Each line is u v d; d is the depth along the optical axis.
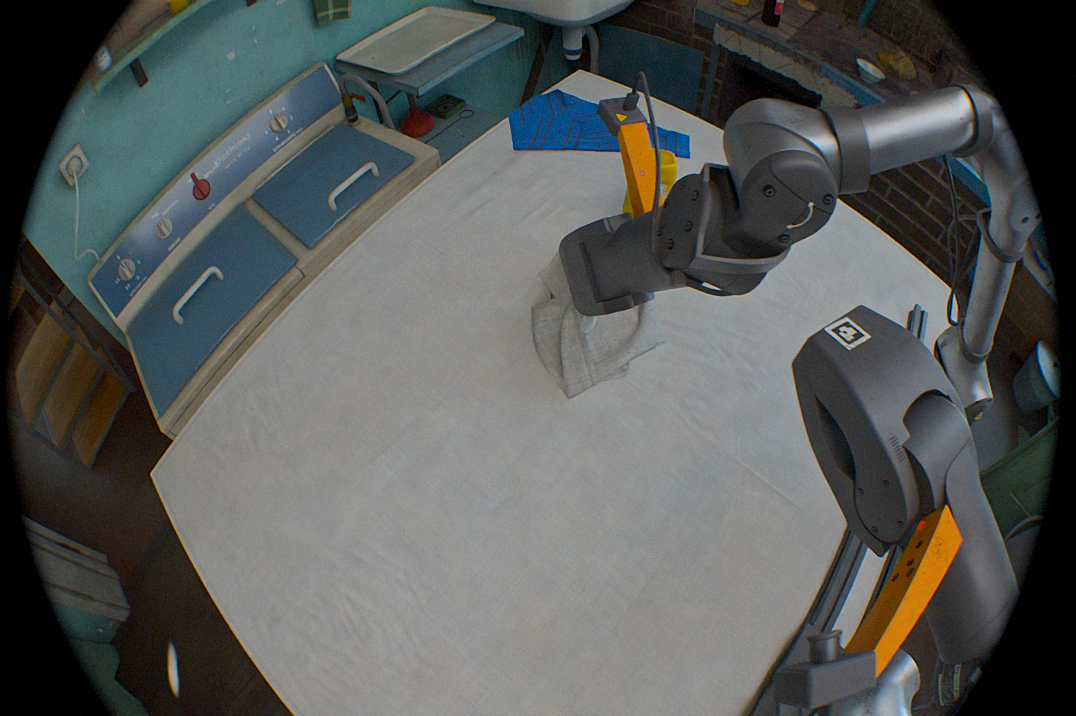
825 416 0.238
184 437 0.601
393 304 0.683
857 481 0.212
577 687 0.442
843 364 0.214
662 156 0.593
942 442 0.175
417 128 1.262
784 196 0.233
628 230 0.386
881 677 0.274
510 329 0.651
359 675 0.452
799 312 0.640
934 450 0.174
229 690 1.065
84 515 1.327
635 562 0.503
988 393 0.372
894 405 0.194
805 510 0.509
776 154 0.224
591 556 0.510
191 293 0.738
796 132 0.224
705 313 0.646
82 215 0.622
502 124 0.876
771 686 0.389
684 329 0.636
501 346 0.639
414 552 0.521
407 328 0.662
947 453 0.172
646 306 0.630
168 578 1.232
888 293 0.650
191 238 0.836
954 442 0.174
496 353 0.635
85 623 0.943
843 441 0.234
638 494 0.539
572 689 0.441
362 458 0.577
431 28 1.034
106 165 0.625
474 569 0.510
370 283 0.705
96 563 1.124
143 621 1.143
